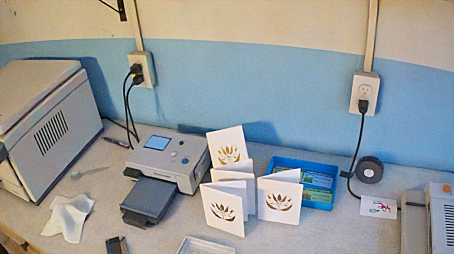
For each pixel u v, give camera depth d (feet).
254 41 2.921
